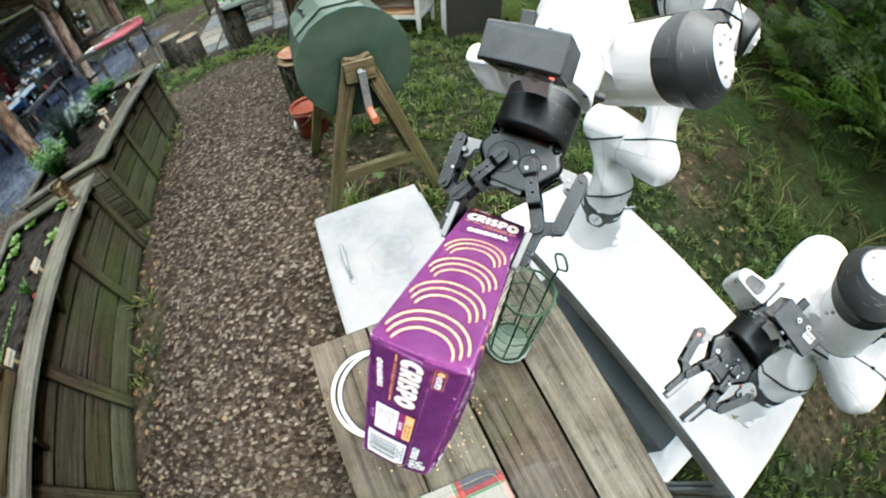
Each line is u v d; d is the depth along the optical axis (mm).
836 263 294
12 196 2427
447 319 208
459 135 323
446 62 2803
